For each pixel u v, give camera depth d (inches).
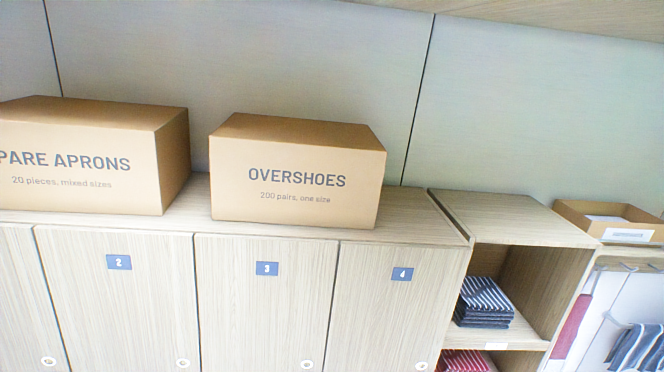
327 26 45.35
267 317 40.99
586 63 49.84
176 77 46.50
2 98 45.94
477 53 48.15
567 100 51.87
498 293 55.07
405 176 54.96
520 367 56.33
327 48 46.43
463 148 53.76
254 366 44.11
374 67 47.88
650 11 28.04
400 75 48.58
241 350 42.82
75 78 45.62
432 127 52.01
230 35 44.92
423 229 42.29
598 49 49.16
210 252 36.78
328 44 46.24
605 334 73.41
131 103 45.07
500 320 52.68
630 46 49.32
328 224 39.97
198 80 46.86
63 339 40.48
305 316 41.37
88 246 35.41
